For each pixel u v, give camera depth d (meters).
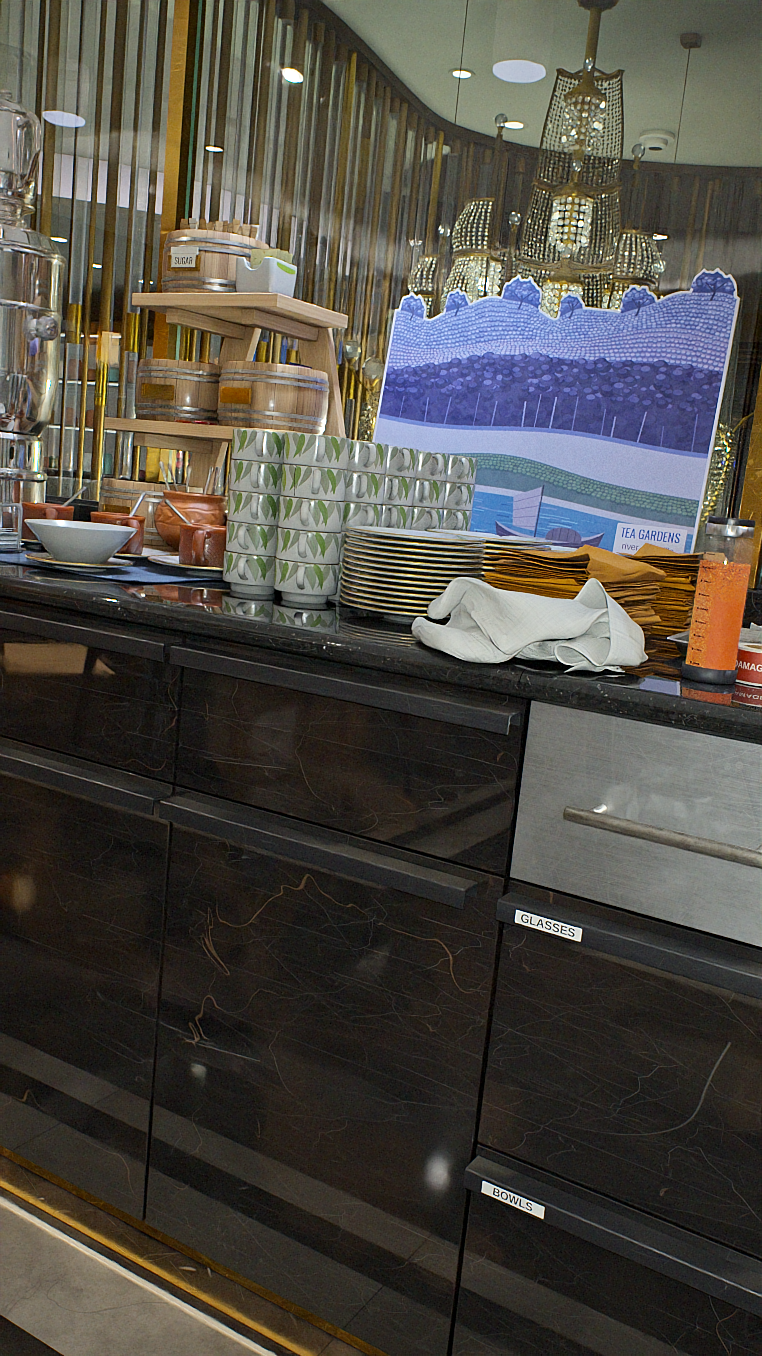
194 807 1.362
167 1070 1.454
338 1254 1.340
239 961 1.376
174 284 1.968
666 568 1.552
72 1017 1.536
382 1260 1.308
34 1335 1.376
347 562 1.449
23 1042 1.592
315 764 1.291
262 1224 1.396
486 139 4.460
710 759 1.059
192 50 2.275
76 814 1.495
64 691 1.485
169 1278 1.495
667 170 4.592
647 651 1.362
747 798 1.045
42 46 2.945
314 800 1.296
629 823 1.059
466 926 1.210
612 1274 1.160
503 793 1.172
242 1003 1.379
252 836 1.309
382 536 1.370
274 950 1.346
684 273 4.658
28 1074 1.593
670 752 1.078
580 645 1.119
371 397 2.923
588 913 1.137
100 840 1.477
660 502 1.827
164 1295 1.464
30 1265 1.494
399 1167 1.283
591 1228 1.134
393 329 2.089
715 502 2.817
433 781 1.214
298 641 1.253
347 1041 1.304
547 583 1.312
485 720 1.142
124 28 2.912
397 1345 1.308
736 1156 1.082
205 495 1.906
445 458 1.724
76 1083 1.544
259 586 1.565
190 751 1.384
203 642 1.358
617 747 1.105
